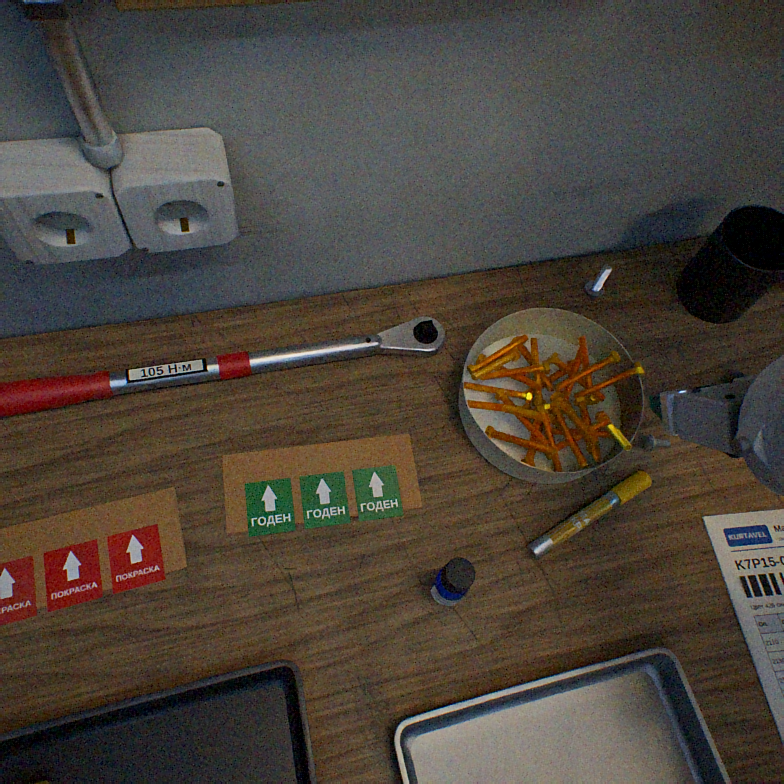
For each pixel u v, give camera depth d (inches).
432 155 25.51
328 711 24.54
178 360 29.30
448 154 25.65
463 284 32.06
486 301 31.80
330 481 27.62
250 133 22.81
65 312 28.95
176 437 27.96
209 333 29.93
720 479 29.28
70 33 17.70
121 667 24.57
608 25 22.40
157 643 24.94
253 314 30.49
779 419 16.77
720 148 29.14
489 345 30.63
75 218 22.64
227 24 19.46
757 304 32.94
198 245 23.98
